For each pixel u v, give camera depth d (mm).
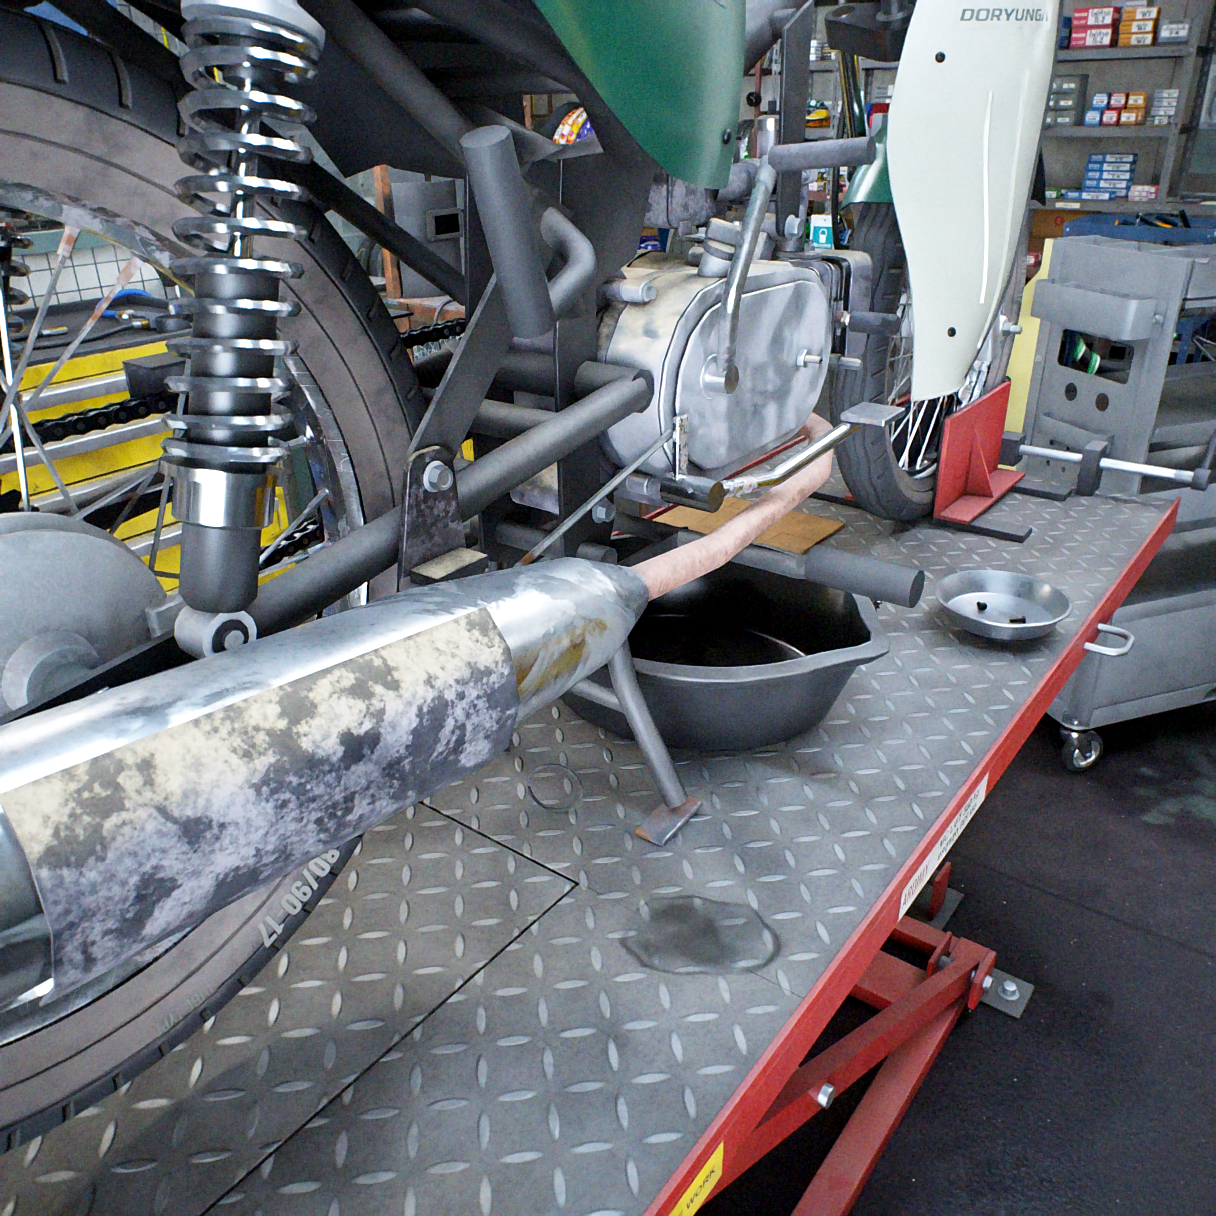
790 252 1023
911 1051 1475
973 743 979
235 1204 579
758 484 790
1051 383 2018
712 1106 630
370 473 634
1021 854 1915
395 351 610
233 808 372
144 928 356
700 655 1137
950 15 912
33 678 453
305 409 606
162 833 351
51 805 328
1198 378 2216
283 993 718
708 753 973
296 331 566
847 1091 1464
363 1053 671
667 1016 693
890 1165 1361
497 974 729
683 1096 637
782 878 814
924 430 1578
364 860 844
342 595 532
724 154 714
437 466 548
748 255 718
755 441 855
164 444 422
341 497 643
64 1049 561
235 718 380
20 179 439
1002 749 980
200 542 431
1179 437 1829
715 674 901
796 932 761
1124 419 1858
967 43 914
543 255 585
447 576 549
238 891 389
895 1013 1268
